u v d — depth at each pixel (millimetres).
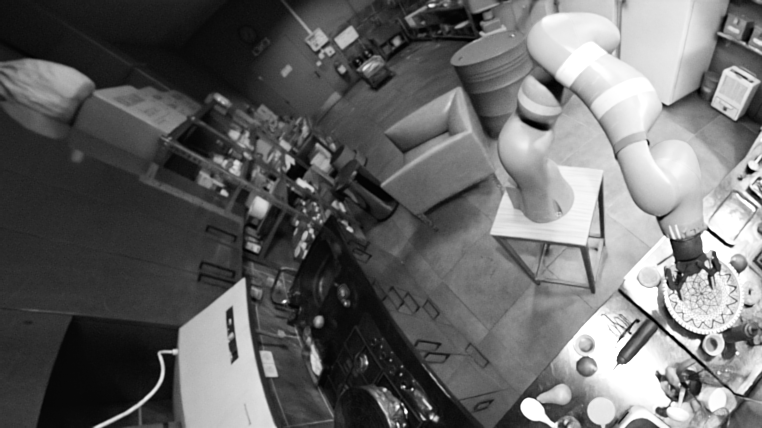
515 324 1830
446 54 2252
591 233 1754
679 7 921
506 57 1177
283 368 705
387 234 1914
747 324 781
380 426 746
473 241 1893
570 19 281
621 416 921
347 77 2037
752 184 1005
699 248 570
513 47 1126
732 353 941
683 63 1513
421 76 2196
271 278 831
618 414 921
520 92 493
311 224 1039
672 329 949
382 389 842
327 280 1176
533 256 1878
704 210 996
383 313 947
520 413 921
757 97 1768
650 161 421
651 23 1184
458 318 1835
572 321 1832
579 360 884
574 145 1978
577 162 1959
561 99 508
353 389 758
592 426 917
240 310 260
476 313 1838
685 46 1313
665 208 474
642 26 1250
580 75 360
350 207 1962
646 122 404
